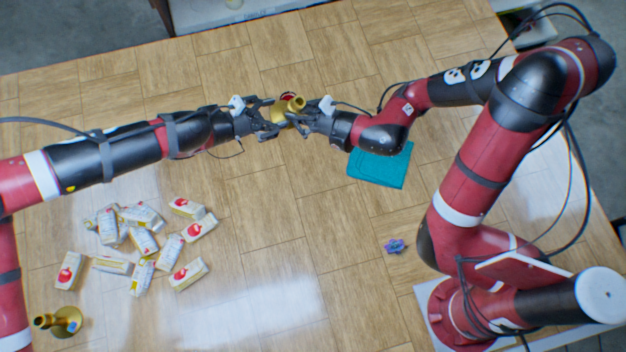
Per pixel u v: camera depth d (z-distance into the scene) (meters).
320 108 1.139
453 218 0.816
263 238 1.267
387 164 1.343
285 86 1.453
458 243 0.853
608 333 2.007
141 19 2.640
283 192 1.318
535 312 0.745
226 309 1.195
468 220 0.809
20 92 1.439
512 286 0.861
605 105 2.442
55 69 1.472
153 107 1.422
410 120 1.023
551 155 1.368
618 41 2.601
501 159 0.707
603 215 1.298
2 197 0.667
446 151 1.371
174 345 1.161
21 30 2.606
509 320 0.849
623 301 0.609
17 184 0.677
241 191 1.319
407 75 1.472
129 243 1.260
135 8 2.670
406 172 1.344
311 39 1.523
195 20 1.599
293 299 1.206
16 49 2.556
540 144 0.836
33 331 1.172
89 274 1.227
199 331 1.174
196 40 1.519
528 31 2.464
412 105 1.026
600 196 2.248
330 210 1.299
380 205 1.305
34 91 1.441
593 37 0.707
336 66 1.483
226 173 1.340
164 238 1.266
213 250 1.254
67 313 1.175
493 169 0.723
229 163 1.352
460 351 1.141
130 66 1.478
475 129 0.732
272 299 1.205
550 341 1.173
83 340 1.165
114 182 1.327
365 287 1.219
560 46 0.664
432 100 0.985
